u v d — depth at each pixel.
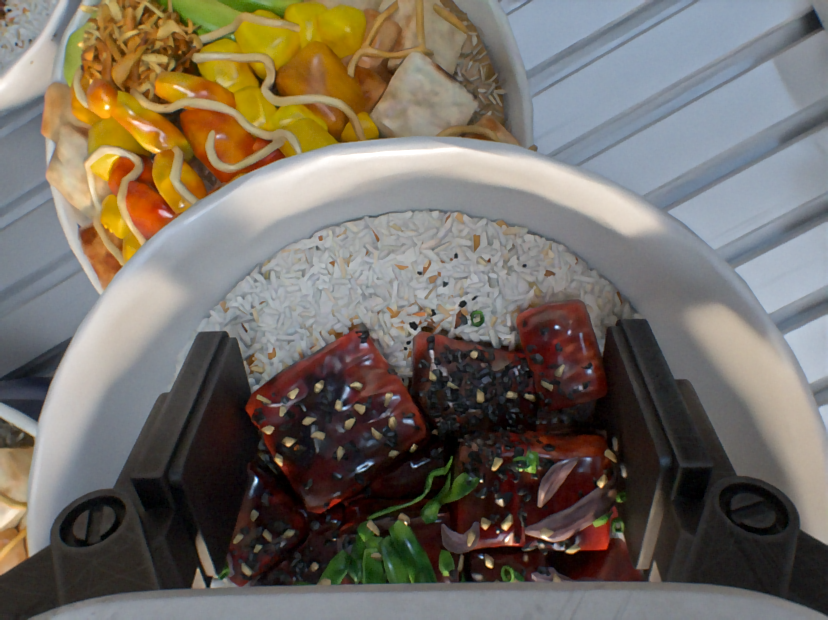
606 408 0.134
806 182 0.267
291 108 0.187
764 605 0.069
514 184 0.128
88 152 0.204
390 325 0.145
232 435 0.130
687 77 0.268
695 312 0.132
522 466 0.123
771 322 0.112
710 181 0.281
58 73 0.219
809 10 0.261
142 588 0.089
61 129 0.211
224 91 0.189
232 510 0.129
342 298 0.147
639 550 0.114
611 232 0.131
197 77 0.185
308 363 0.135
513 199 0.137
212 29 0.198
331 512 0.141
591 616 0.068
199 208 0.116
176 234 0.118
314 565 0.141
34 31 0.253
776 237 0.281
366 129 0.194
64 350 0.318
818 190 0.266
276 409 0.133
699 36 0.265
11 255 0.303
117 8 0.192
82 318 0.303
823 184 0.266
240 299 0.149
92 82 0.181
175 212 0.182
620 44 0.269
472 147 0.112
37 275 0.306
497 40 0.211
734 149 0.279
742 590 0.072
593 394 0.132
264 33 0.189
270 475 0.144
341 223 0.149
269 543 0.139
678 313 0.139
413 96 0.193
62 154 0.213
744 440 0.136
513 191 0.132
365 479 0.131
